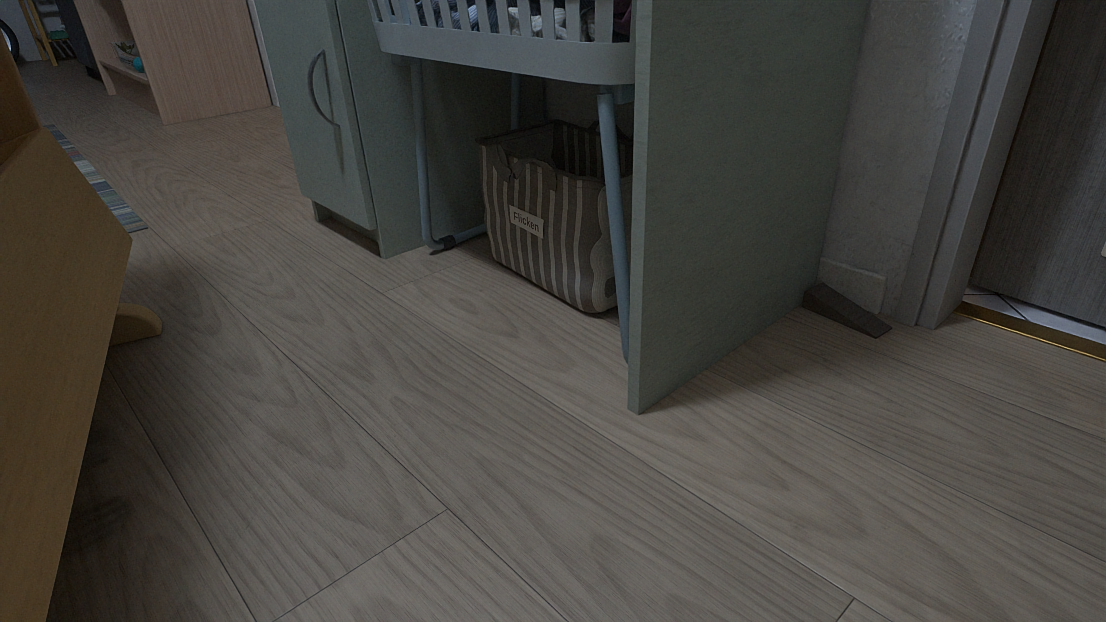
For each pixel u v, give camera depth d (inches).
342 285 43.62
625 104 46.60
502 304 40.56
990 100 30.29
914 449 28.08
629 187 35.94
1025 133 35.14
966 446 28.13
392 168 44.84
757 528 24.67
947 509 25.14
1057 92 33.45
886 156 34.67
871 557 23.35
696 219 28.27
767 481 26.75
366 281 44.01
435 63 44.29
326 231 52.02
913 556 23.33
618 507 25.82
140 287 44.42
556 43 27.20
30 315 21.82
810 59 30.13
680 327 30.54
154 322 38.48
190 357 36.51
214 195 60.70
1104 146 32.71
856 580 22.55
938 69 31.42
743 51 26.34
